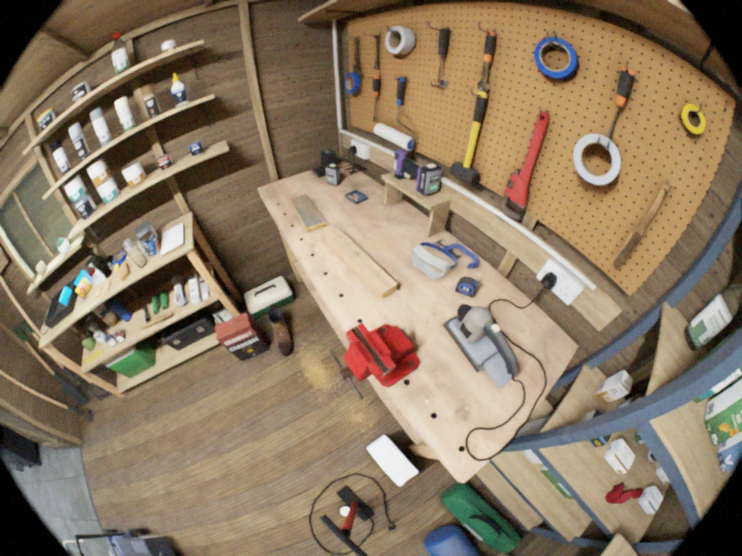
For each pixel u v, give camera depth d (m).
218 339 1.244
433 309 0.773
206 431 1.137
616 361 0.538
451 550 0.591
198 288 1.279
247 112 1.058
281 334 1.527
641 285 0.417
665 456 0.114
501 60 0.443
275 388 1.388
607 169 0.371
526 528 0.640
